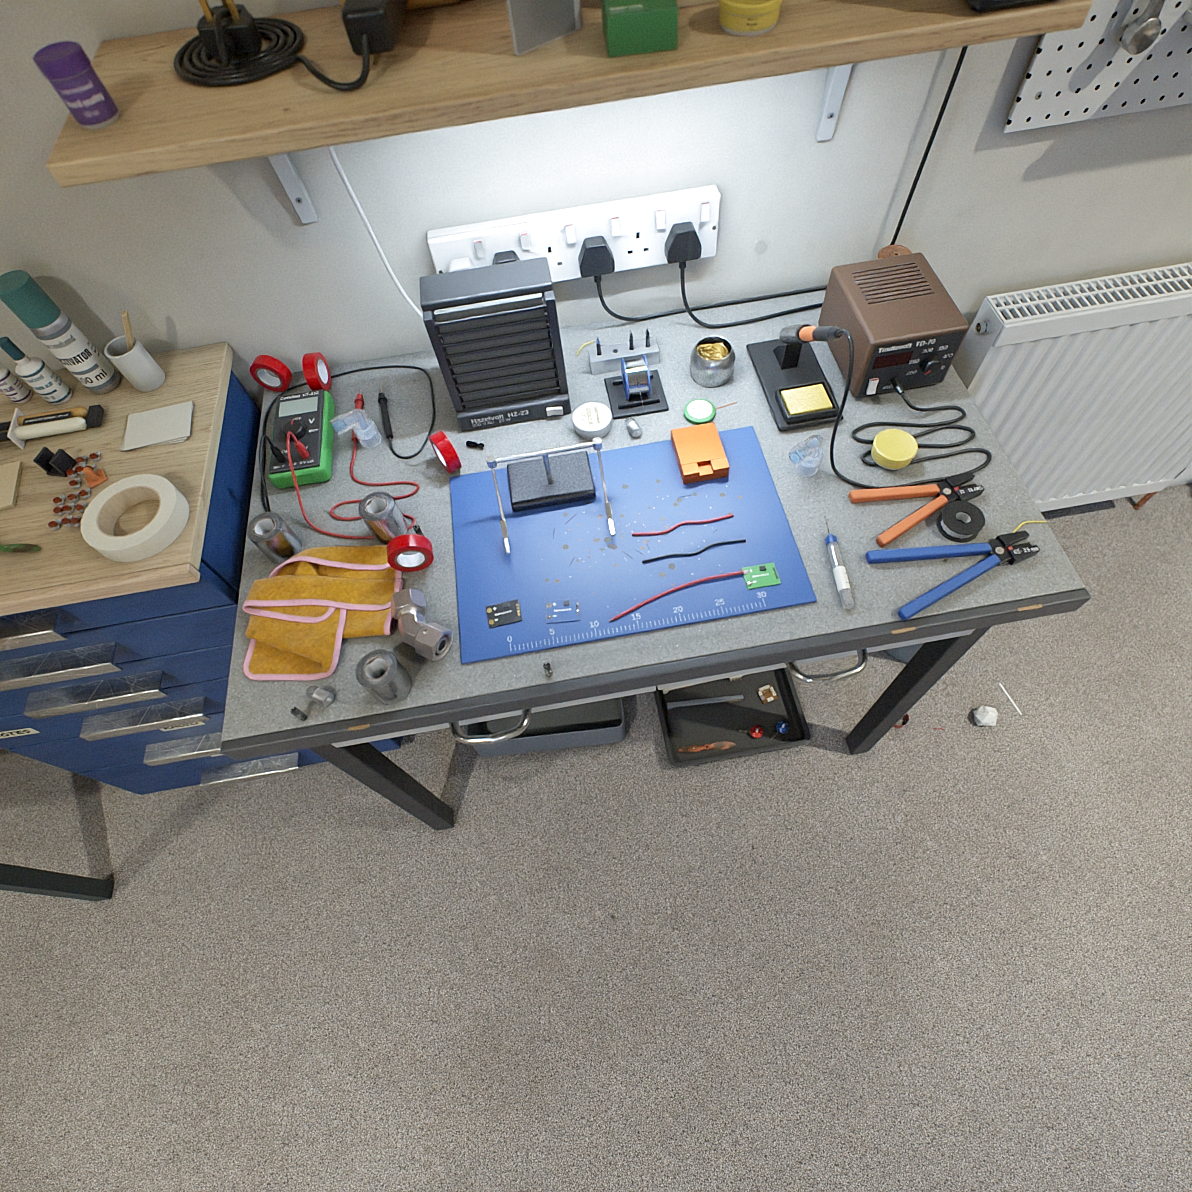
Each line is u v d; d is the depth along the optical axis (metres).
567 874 1.385
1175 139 0.937
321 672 0.771
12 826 1.509
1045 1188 1.103
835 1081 1.190
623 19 0.554
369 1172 1.170
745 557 0.812
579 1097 1.202
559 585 0.809
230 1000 1.312
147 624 0.896
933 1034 1.214
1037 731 1.465
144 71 0.623
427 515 0.879
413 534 0.801
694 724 1.519
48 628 0.818
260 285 0.904
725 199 0.906
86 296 0.879
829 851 1.374
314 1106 1.221
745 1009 1.251
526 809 1.454
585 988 1.284
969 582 0.780
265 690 0.771
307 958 1.340
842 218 0.958
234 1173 1.181
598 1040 1.242
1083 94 0.842
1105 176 0.968
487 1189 1.148
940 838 1.372
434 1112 1.205
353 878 1.408
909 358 0.872
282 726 0.748
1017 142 0.904
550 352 0.869
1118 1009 1.214
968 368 1.161
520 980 1.297
